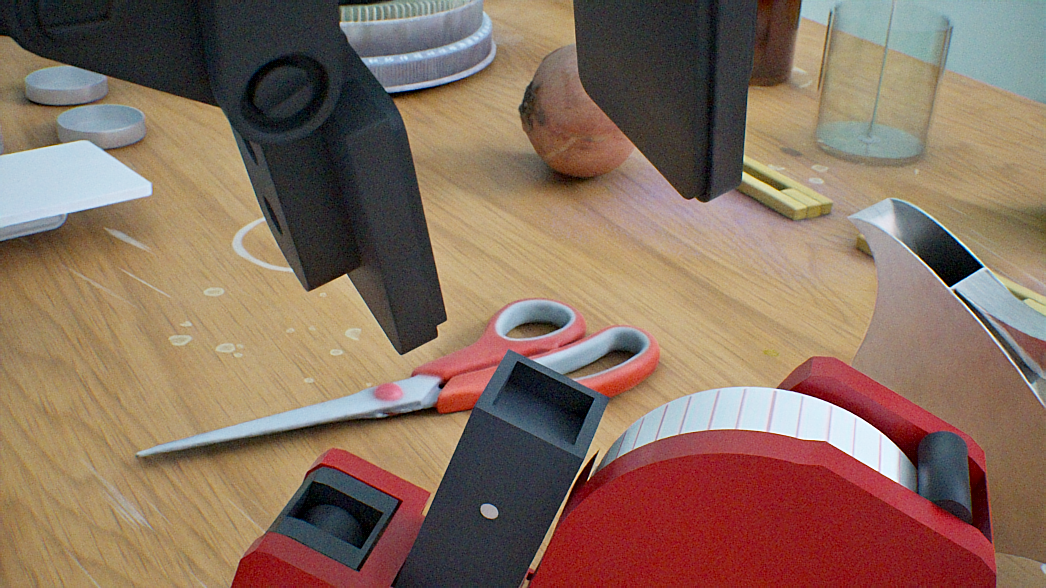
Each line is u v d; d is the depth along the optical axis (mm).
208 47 121
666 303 592
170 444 453
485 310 574
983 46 1749
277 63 124
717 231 671
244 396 497
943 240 415
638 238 657
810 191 709
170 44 121
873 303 605
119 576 397
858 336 573
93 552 407
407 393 490
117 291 570
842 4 1575
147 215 646
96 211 647
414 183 141
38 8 110
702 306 591
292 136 129
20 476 441
